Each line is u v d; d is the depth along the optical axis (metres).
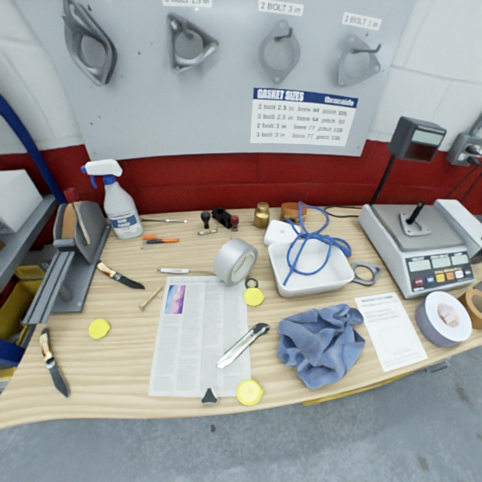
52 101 0.446
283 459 0.933
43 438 0.891
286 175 0.736
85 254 0.559
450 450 0.948
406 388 1.171
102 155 0.565
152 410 0.376
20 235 0.486
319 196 0.821
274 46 0.437
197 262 0.632
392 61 0.487
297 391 0.421
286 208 0.734
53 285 0.444
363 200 0.864
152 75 0.446
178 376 0.426
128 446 0.912
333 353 0.432
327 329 0.464
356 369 0.453
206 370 0.440
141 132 0.543
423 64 0.495
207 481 0.849
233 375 0.437
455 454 0.940
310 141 0.634
